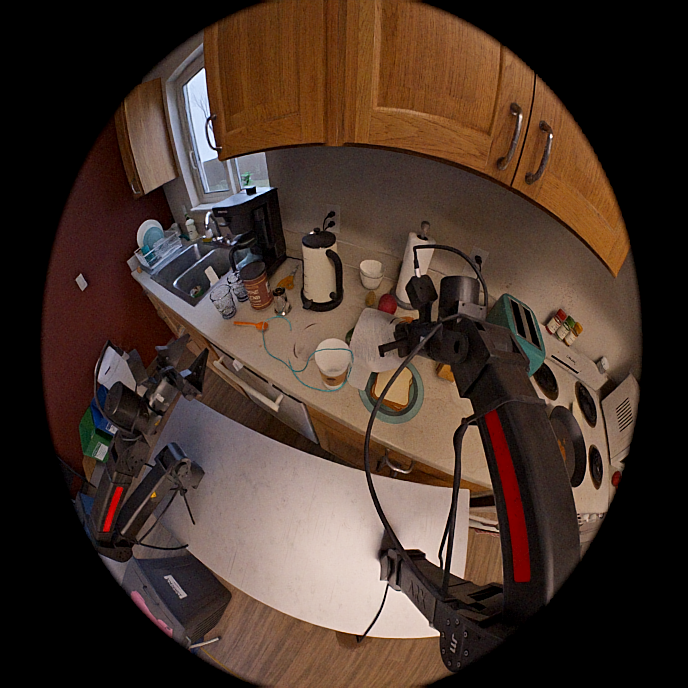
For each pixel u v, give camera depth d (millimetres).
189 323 656
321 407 475
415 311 696
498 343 152
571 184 131
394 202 607
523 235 437
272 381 529
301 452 467
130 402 199
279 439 1252
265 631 510
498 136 171
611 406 315
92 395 811
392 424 451
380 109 233
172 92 447
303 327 633
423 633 193
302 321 649
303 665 379
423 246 274
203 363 326
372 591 276
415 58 143
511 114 132
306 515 379
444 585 93
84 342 706
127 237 906
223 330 620
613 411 293
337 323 647
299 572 300
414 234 568
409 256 585
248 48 168
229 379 1185
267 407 1115
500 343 152
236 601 601
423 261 570
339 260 519
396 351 434
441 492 403
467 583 112
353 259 834
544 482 66
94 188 435
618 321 269
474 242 554
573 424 350
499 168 204
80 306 623
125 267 974
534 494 66
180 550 701
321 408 474
